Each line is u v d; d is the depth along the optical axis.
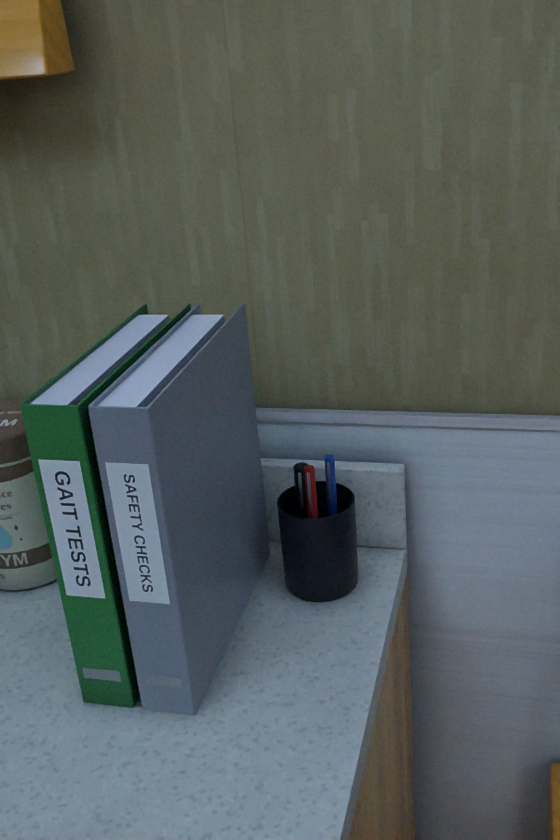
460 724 1.133
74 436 0.702
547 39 0.804
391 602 0.921
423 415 0.972
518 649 1.066
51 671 0.864
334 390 0.995
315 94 0.871
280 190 0.918
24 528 0.964
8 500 0.947
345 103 0.868
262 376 1.010
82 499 0.725
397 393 0.978
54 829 0.692
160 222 0.964
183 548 0.755
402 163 0.878
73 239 0.998
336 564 0.914
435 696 1.125
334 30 0.844
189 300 0.994
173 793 0.715
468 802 1.183
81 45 0.907
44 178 0.976
